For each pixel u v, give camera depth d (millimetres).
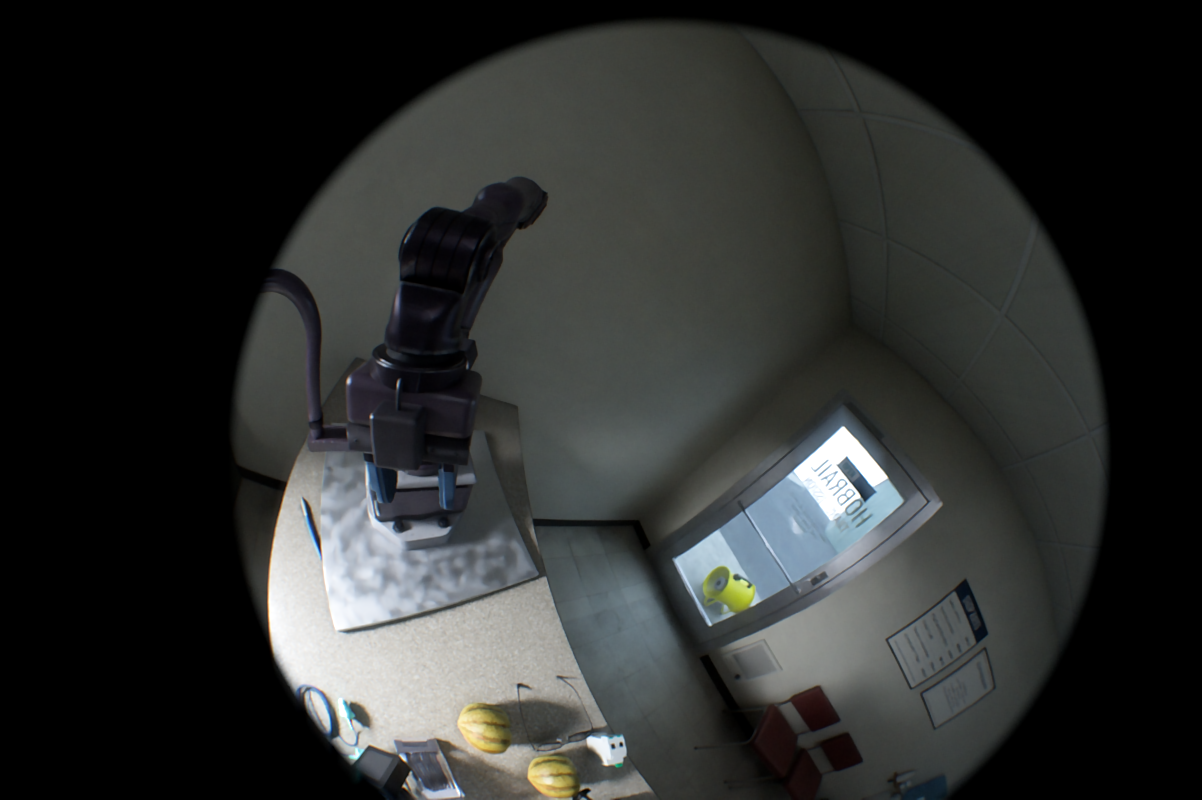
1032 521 396
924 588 893
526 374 808
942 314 606
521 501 633
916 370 1107
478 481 544
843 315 1324
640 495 1960
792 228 725
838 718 874
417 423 93
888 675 837
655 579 2060
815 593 1317
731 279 862
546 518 1596
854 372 1402
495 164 245
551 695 330
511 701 269
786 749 822
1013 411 428
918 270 558
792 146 391
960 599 697
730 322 1045
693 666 1580
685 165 438
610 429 1249
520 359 753
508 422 788
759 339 1210
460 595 341
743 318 1055
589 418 1127
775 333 1221
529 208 170
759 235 725
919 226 370
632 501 1978
